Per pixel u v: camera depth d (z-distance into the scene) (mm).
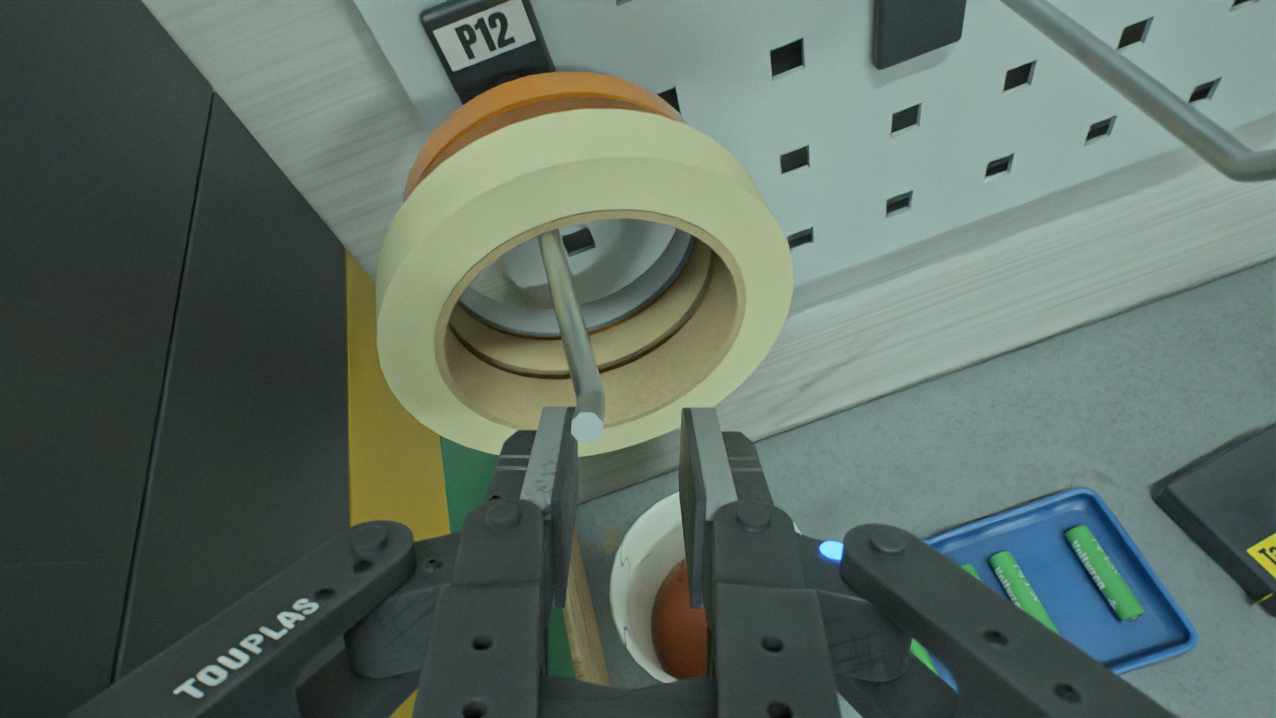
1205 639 321
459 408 186
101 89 145
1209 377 383
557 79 173
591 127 146
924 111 234
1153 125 267
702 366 199
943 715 100
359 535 103
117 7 160
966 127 244
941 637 89
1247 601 325
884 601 97
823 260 280
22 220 114
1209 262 402
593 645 364
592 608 391
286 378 175
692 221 157
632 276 260
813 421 425
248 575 136
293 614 90
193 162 168
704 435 136
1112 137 266
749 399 394
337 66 201
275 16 187
